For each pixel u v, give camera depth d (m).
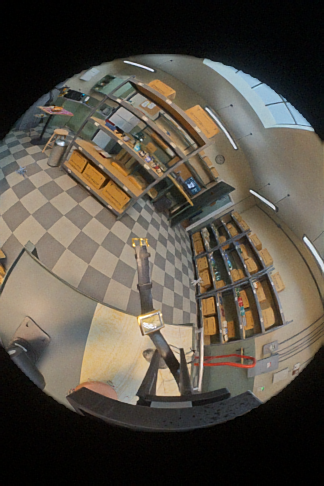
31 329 0.070
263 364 0.575
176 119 0.906
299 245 1.371
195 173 2.879
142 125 1.947
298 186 0.837
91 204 1.387
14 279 0.088
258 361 0.713
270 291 1.565
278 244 1.932
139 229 2.051
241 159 2.250
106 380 0.116
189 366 0.329
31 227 0.601
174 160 2.641
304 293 0.826
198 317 2.210
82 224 1.163
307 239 0.724
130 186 1.364
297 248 1.396
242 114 0.804
